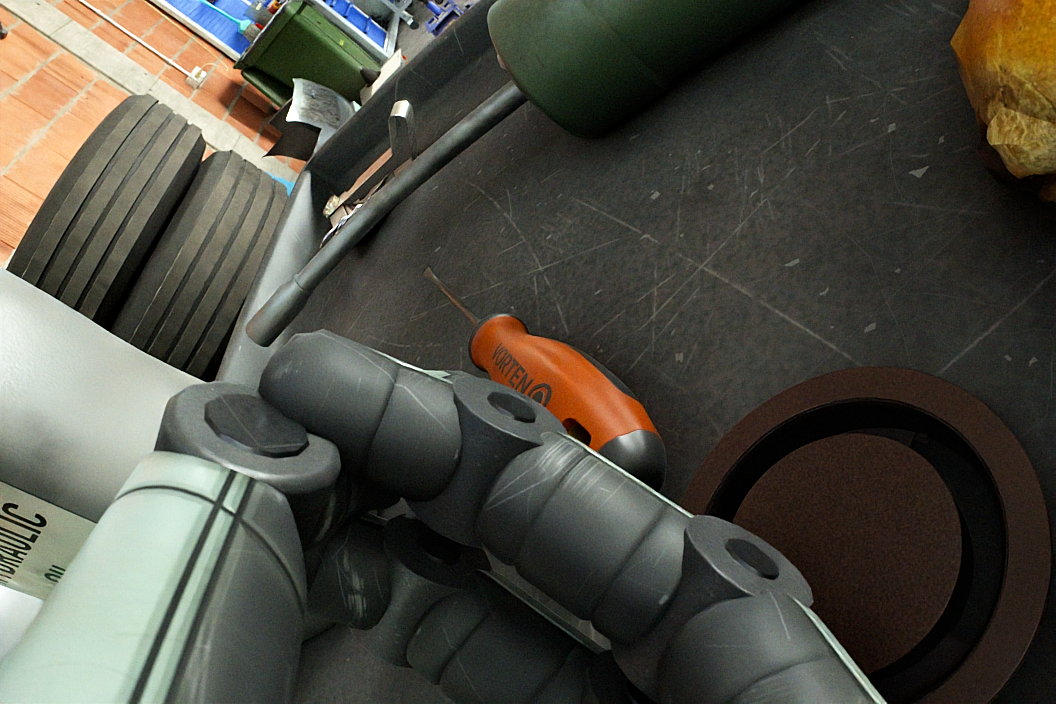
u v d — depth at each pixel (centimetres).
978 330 10.8
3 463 13.3
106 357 16.4
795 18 18.7
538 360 15.4
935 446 10.5
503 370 16.2
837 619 9.2
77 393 15.1
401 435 7.6
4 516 14.3
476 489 7.9
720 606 6.5
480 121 23.7
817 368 13.0
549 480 7.6
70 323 15.9
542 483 7.5
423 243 29.7
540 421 8.5
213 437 6.4
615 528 7.2
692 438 14.4
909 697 8.6
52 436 14.1
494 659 8.0
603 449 13.0
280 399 7.4
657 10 17.8
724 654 6.0
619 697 7.7
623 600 7.0
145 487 5.4
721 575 6.6
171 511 5.1
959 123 12.8
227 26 438.7
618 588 7.1
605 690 7.7
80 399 15.1
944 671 8.4
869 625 8.8
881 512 9.5
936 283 11.8
